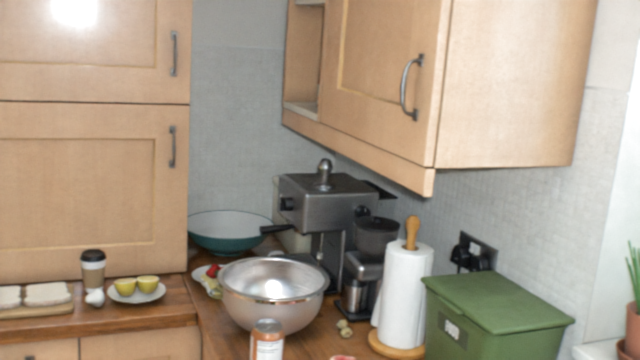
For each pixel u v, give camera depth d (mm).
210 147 2100
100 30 1563
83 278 1606
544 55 1108
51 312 1481
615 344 1185
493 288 1292
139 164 1682
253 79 2096
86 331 1471
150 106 1648
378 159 1239
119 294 1586
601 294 1169
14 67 1506
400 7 1151
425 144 1067
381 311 1437
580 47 1133
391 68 1189
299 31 1737
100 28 1562
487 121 1097
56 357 1477
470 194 1507
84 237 1676
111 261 1712
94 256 1589
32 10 1496
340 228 1666
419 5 1074
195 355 1610
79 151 1617
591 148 1148
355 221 1573
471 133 1091
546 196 1263
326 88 1475
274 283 1618
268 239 2139
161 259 1763
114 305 1562
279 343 1181
